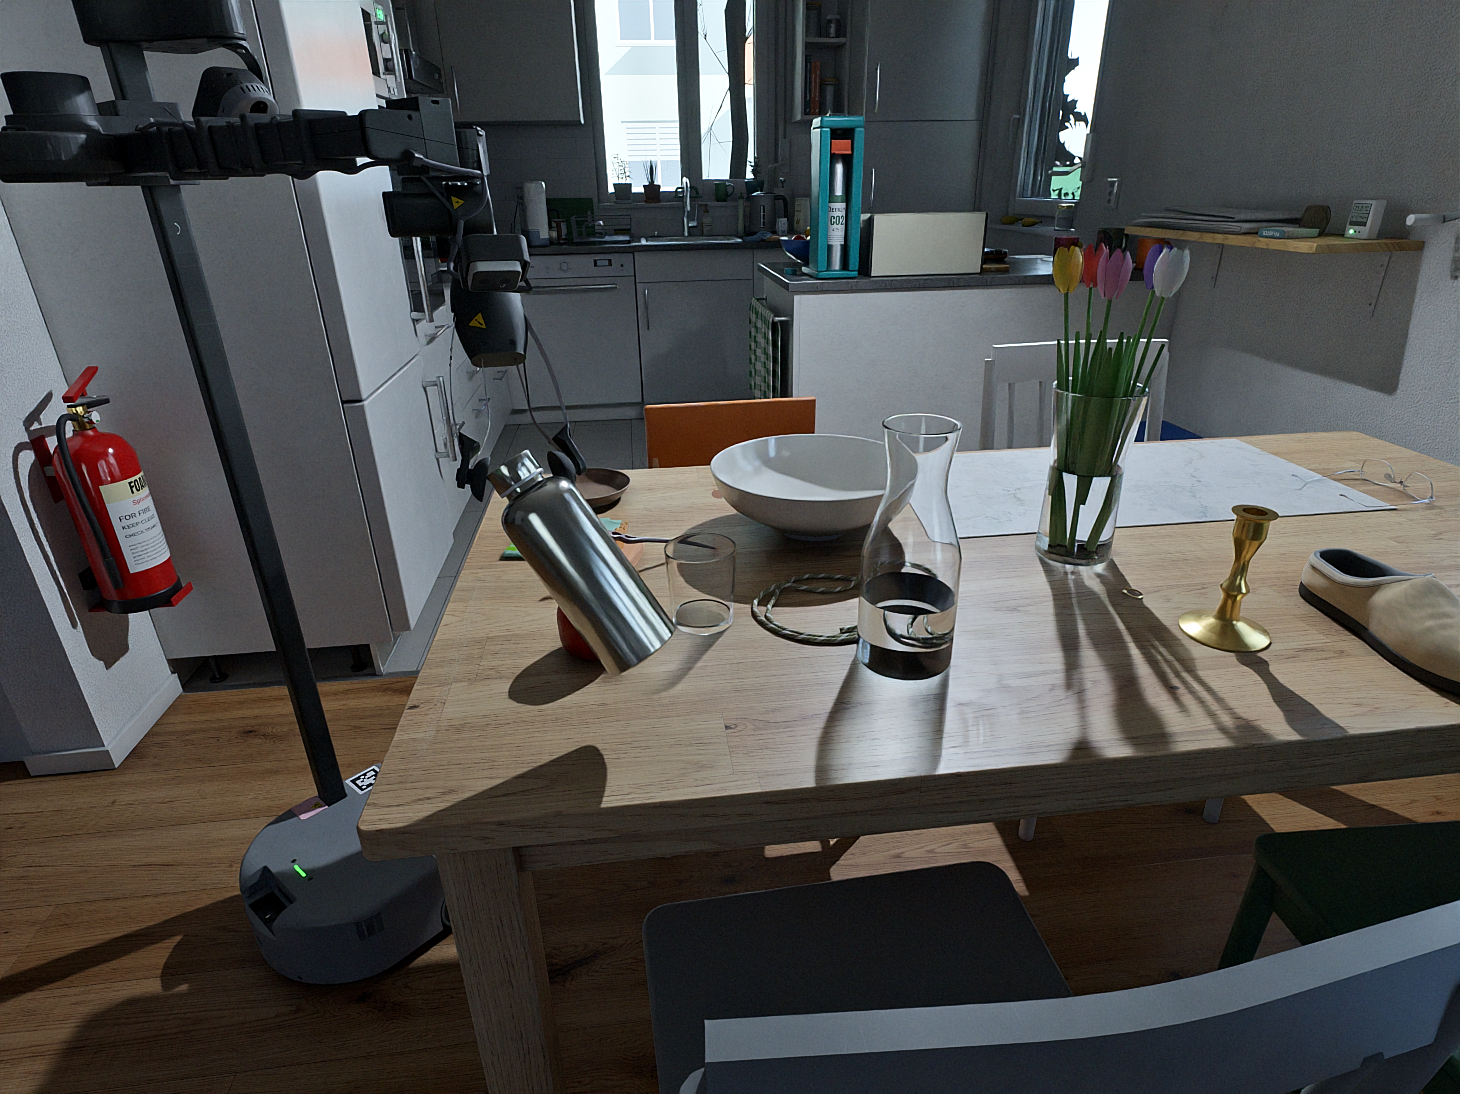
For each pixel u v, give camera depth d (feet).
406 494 7.188
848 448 4.120
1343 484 4.287
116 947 4.691
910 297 8.595
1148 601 3.158
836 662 2.797
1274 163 7.534
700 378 14.449
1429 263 6.140
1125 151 9.747
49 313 5.736
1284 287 7.515
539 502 2.232
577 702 2.606
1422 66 6.092
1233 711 2.510
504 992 2.593
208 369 3.873
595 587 2.274
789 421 5.372
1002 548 3.623
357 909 4.253
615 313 13.833
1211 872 5.068
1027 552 3.581
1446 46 5.907
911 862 5.178
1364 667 2.719
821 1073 1.098
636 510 4.105
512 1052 2.712
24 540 5.435
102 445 5.569
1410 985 1.238
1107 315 3.013
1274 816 5.497
